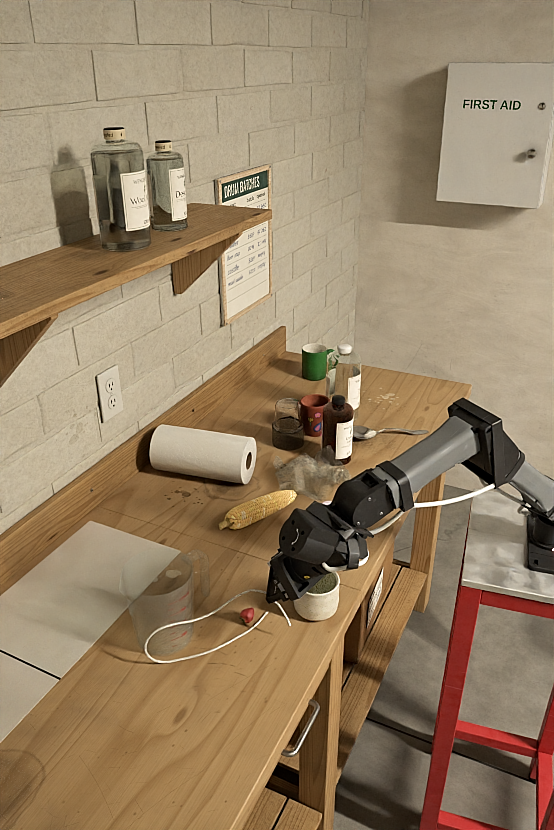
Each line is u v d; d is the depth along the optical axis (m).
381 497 1.008
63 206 1.267
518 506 1.452
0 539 1.273
